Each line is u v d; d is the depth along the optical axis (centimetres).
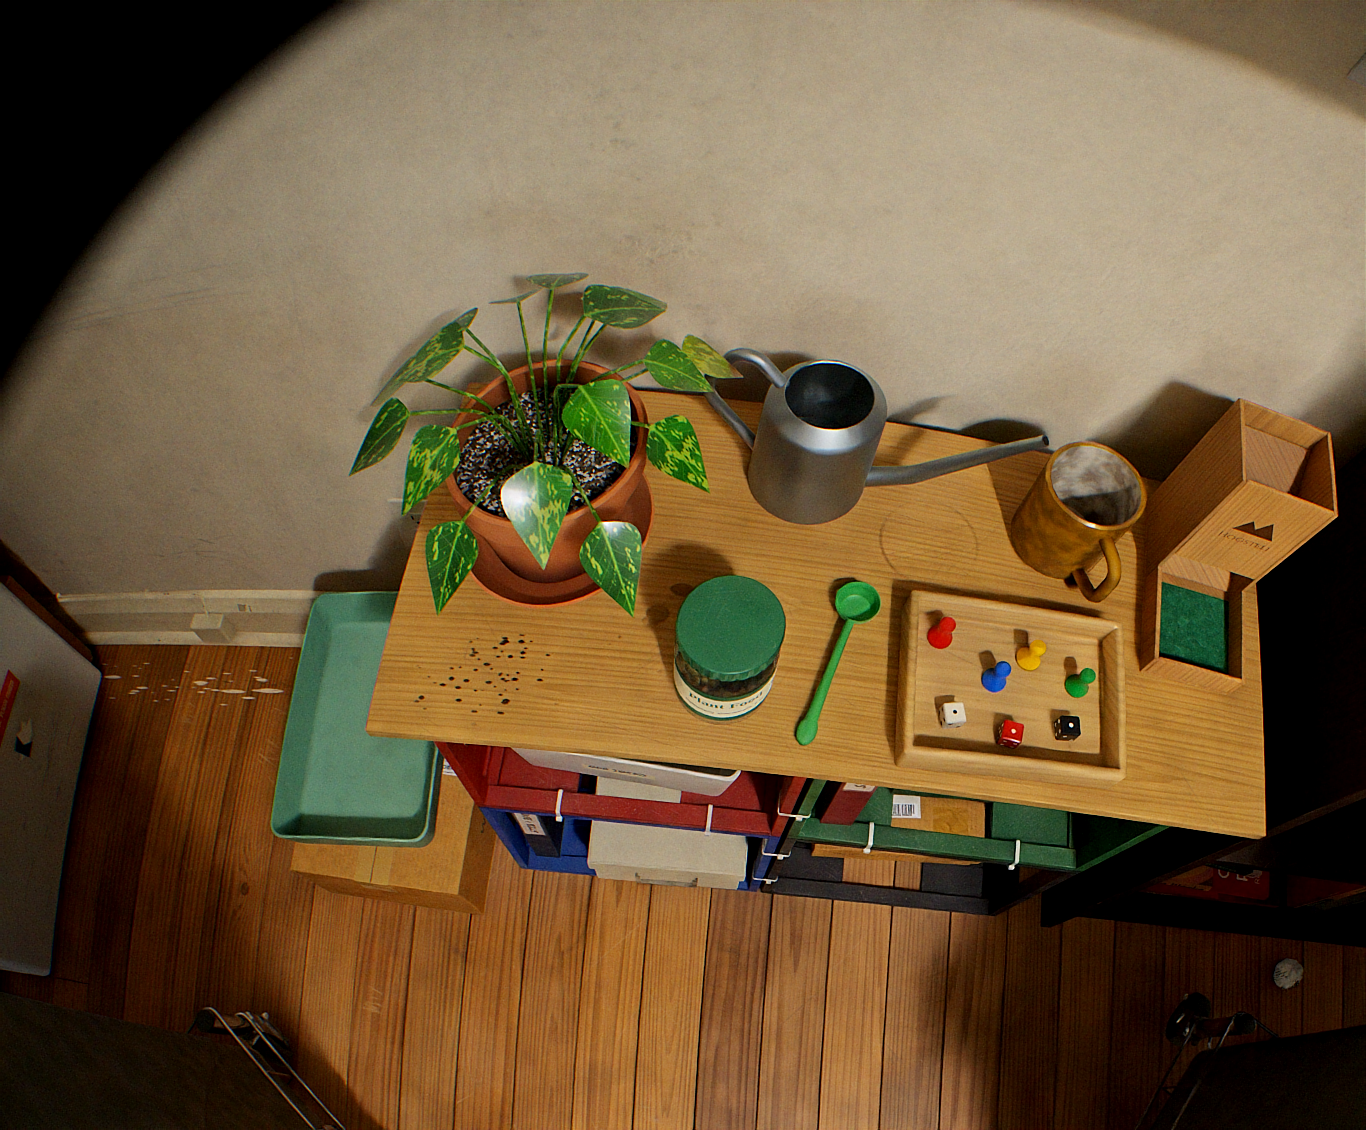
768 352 75.9
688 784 98.9
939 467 71.3
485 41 37.9
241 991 114.4
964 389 81.3
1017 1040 145.8
